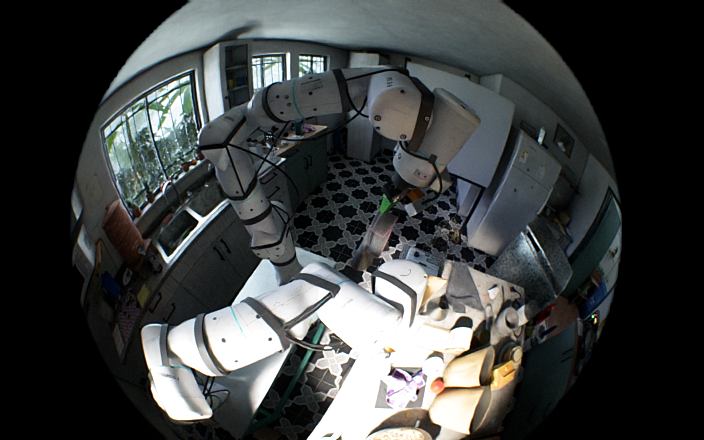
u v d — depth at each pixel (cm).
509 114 88.7
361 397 47.2
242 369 57.7
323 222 231.4
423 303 67.2
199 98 91.6
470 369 37.5
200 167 128.2
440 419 30.0
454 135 23.9
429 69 99.3
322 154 244.4
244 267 156.5
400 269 33.9
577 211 93.6
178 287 87.0
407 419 38.4
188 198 117.9
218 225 115.4
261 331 23.2
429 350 59.1
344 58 245.7
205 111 105.1
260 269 95.8
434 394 44.9
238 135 34.6
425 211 252.6
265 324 24.1
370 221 235.0
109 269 43.2
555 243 87.9
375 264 193.4
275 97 29.9
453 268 84.0
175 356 14.3
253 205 48.3
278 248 59.8
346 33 117.8
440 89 21.7
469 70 164.5
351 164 331.8
